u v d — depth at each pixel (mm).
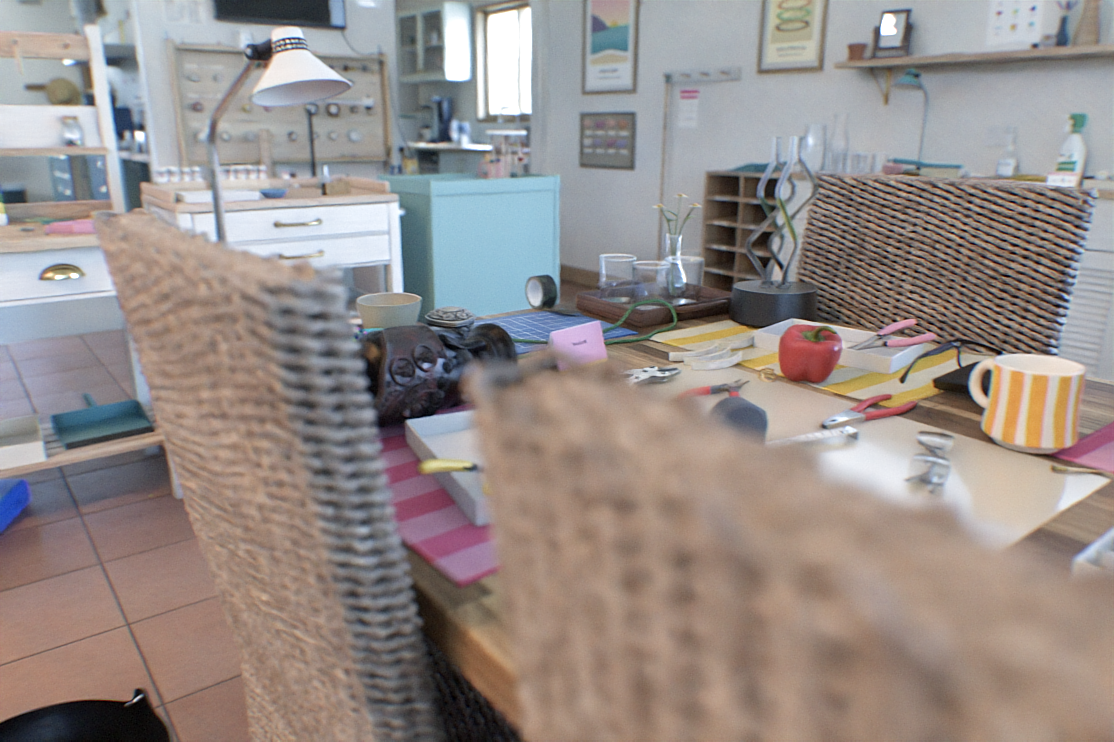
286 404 477
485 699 906
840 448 861
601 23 5161
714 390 1030
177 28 4226
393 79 5001
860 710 151
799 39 4054
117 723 1257
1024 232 1209
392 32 4930
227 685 1622
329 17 4622
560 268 5936
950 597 149
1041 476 794
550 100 5720
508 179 2894
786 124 4213
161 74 4230
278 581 588
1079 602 149
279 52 923
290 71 902
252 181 2645
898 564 158
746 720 185
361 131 4929
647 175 5082
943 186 1311
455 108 8061
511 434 243
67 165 7590
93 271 2156
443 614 573
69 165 7514
